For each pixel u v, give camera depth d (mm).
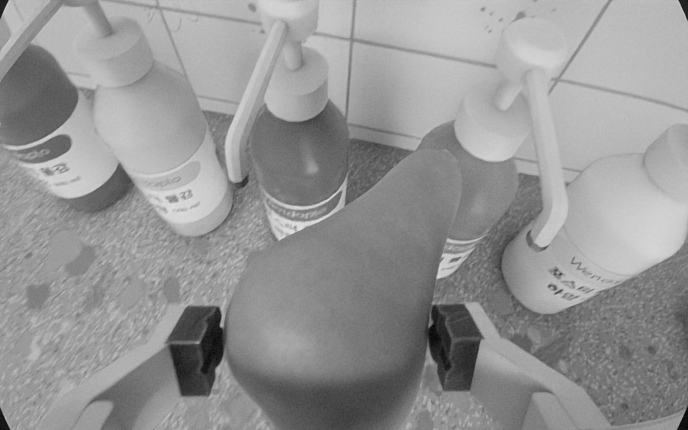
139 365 76
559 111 316
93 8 178
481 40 277
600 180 217
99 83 200
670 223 192
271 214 268
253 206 351
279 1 148
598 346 301
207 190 291
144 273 311
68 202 319
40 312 288
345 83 341
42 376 264
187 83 244
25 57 232
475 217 207
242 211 348
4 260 308
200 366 87
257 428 257
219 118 408
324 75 188
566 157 360
